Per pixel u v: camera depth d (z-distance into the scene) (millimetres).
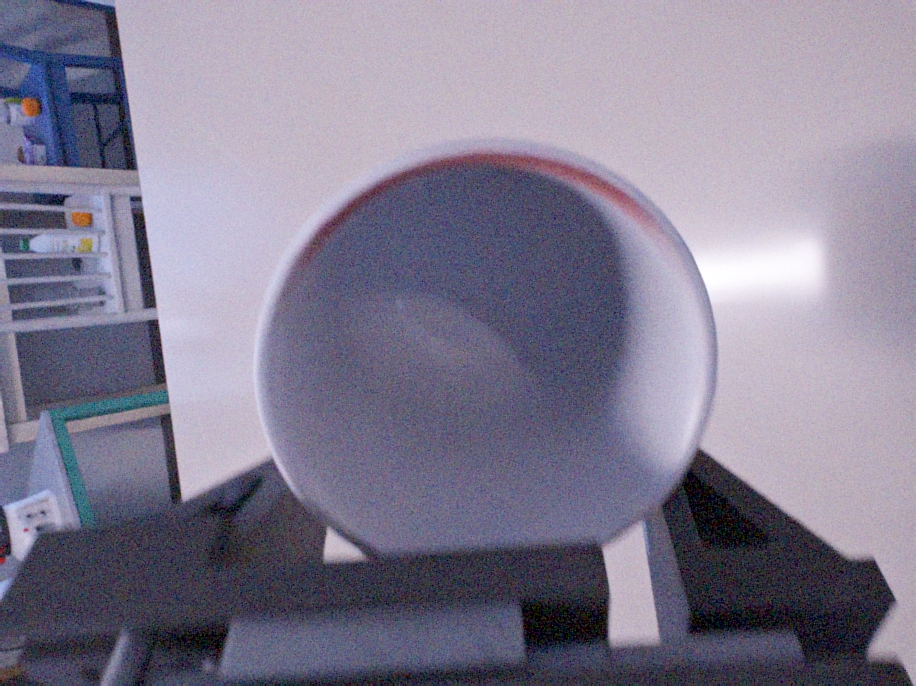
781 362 298
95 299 1915
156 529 102
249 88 628
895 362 266
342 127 525
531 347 203
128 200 1974
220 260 721
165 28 754
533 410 186
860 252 270
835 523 289
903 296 261
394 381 194
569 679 79
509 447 172
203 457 825
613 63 342
